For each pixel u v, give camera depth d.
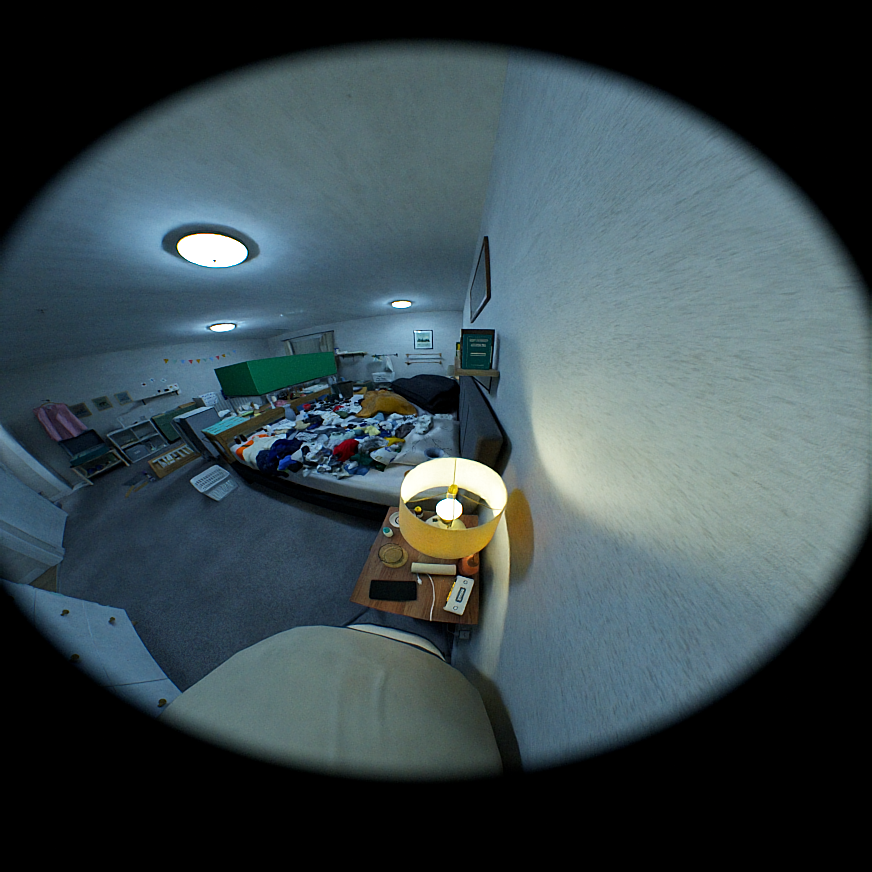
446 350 3.557
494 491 0.366
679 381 0.064
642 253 0.055
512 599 0.182
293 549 0.758
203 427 1.440
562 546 0.151
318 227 0.518
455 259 1.040
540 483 0.266
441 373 3.856
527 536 0.247
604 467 0.135
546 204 0.119
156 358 1.572
